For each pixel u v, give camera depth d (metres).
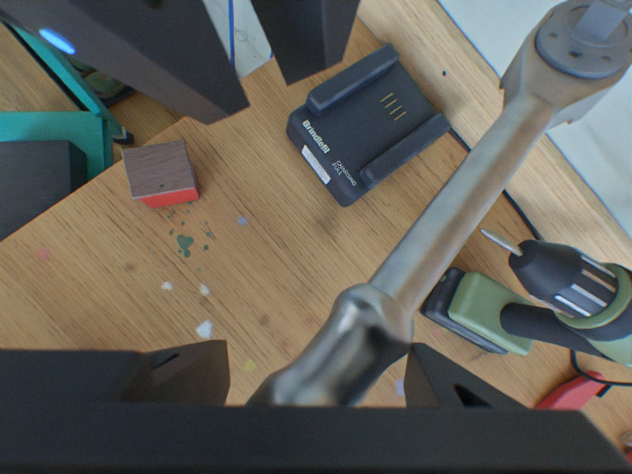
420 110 0.402
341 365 0.078
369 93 0.390
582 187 0.393
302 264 0.404
